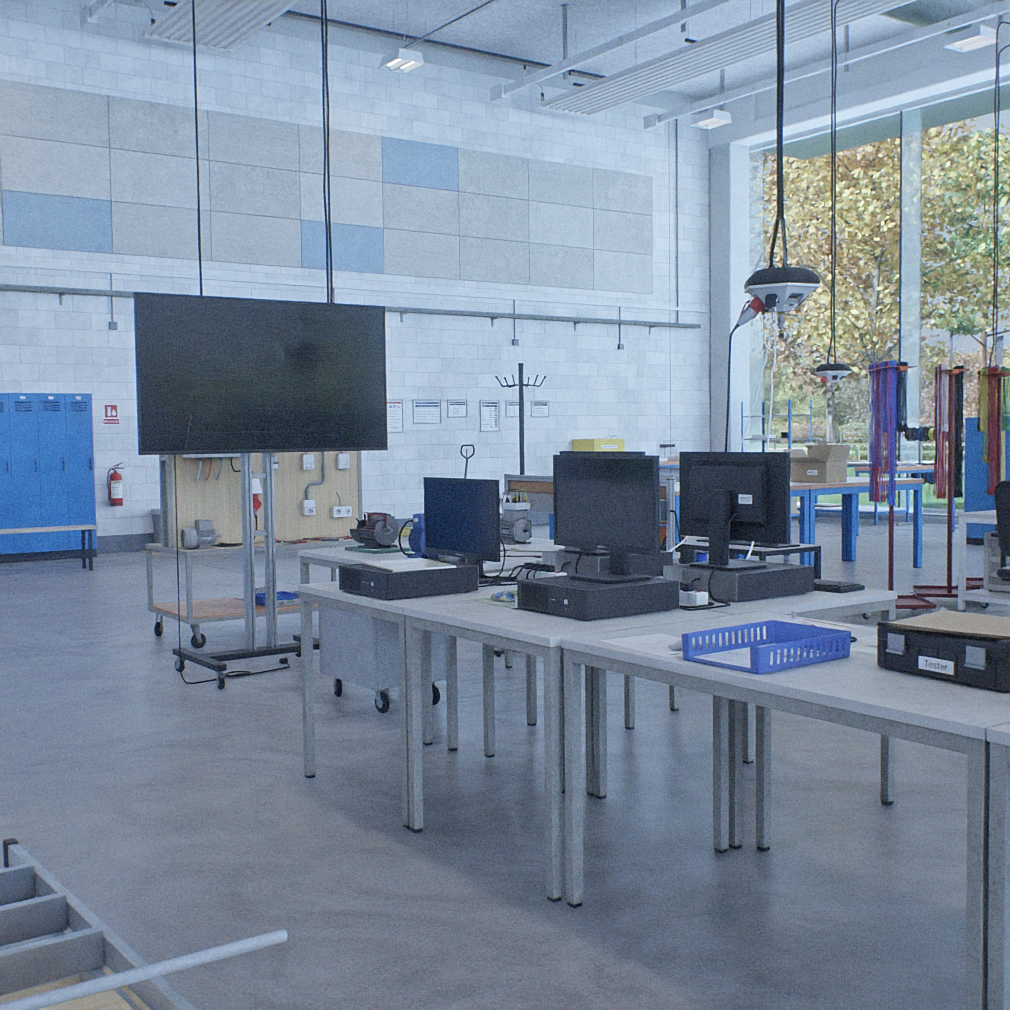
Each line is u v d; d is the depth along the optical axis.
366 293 16.093
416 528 5.605
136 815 4.235
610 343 18.546
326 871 3.662
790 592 4.126
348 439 6.851
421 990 2.866
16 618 9.014
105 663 7.140
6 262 13.446
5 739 5.344
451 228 16.776
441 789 4.498
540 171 17.613
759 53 14.698
